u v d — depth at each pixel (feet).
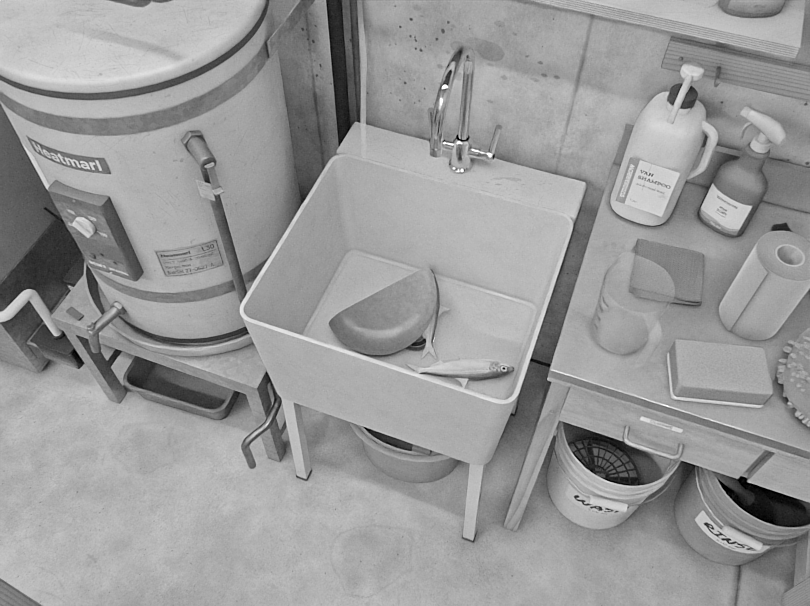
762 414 4.240
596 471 6.830
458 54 4.409
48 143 4.439
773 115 4.761
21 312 7.127
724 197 4.797
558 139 5.518
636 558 6.700
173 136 4.391
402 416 5.097
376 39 5.402
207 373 6.070
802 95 4.517
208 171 4.346
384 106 5.875
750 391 4.133
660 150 4.531
